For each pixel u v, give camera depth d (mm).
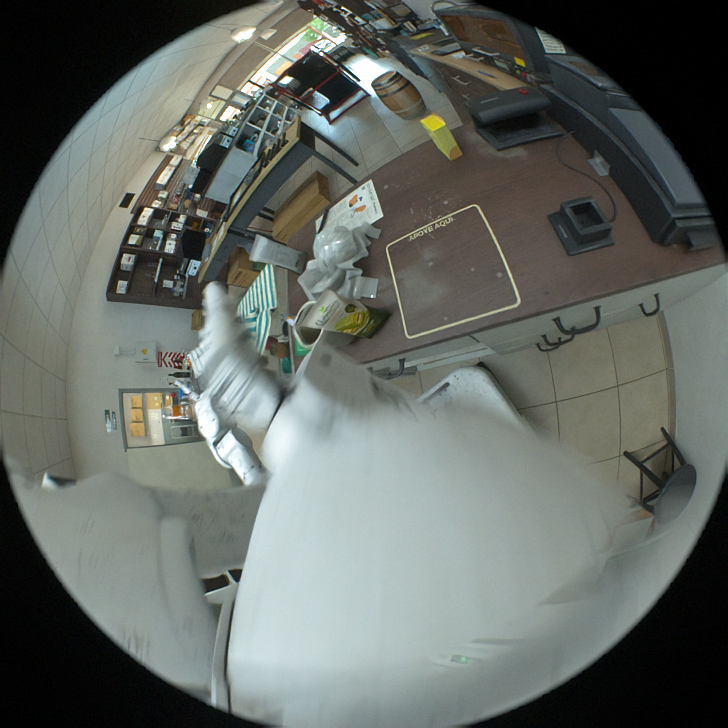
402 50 692
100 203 1222
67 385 1330
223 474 3283
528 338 605
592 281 230
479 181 337
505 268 328
